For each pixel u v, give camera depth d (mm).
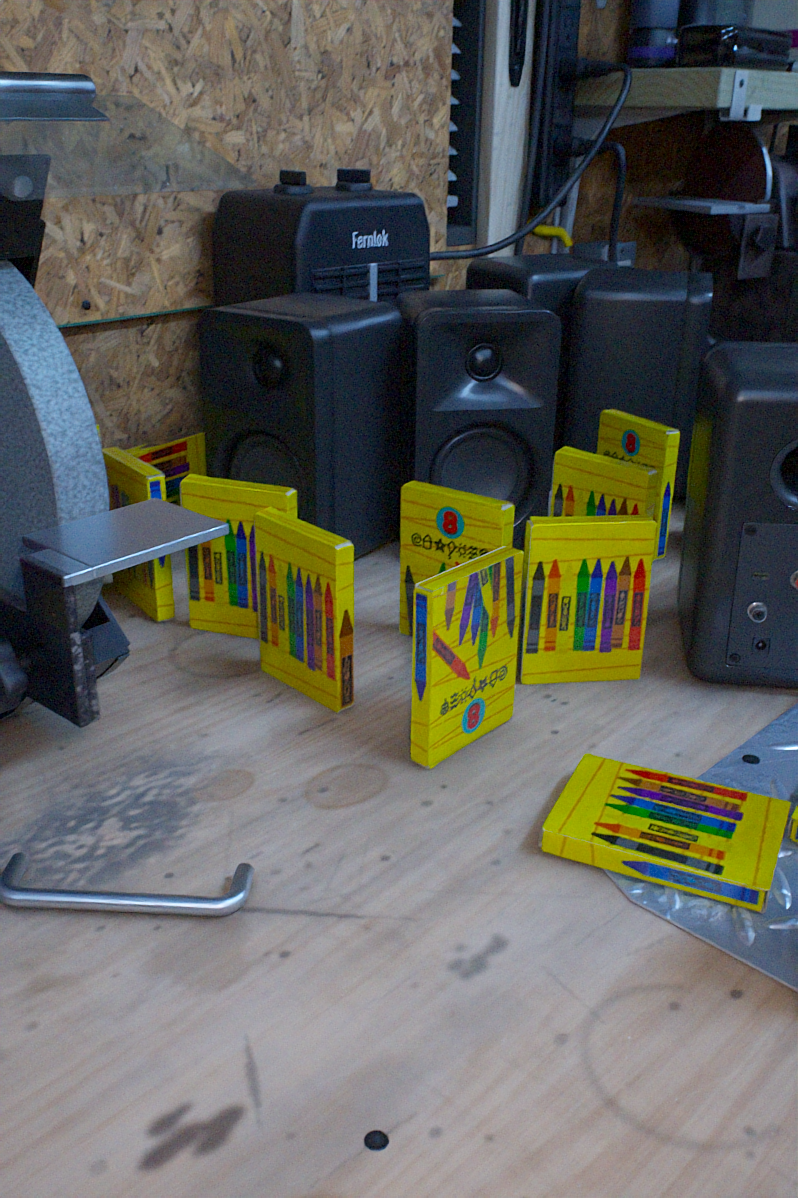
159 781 536
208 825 503
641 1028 395
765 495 576
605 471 700
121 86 879
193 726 583
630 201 1433
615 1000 408
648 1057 383
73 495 467
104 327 943
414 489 648
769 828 483
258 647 670
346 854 485
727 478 576
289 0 967
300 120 1012
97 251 906
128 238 923
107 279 920
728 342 647
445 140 1150
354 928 441
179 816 508
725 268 1399
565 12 1188
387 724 588
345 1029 393
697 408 654
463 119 1200
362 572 780
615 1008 404
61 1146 347
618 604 616
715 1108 364
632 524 598
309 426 712
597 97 1228
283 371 727
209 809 515
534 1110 362
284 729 582
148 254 940
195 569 674
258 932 439
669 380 881
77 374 467
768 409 559
